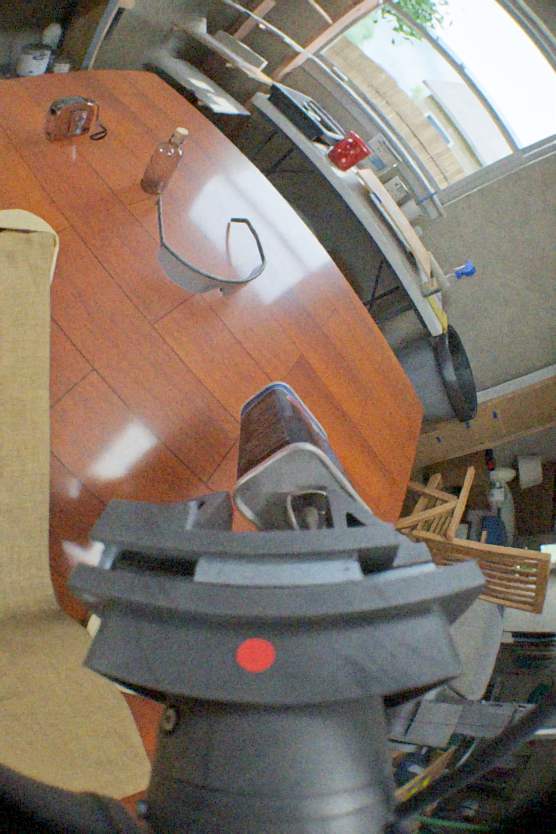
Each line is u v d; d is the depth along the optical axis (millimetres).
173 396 274
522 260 1050
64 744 74
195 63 902
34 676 101
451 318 1515
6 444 153
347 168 825
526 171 742
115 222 265
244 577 57
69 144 227
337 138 785
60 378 204
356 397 484
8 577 96
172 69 710
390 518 475
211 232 359
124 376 245
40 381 181
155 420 256
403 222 937
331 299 512
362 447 461
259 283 396
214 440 292
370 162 966
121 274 262
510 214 938
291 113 693
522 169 748
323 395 426
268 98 671
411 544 84
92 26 269
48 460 175
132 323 261
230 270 365
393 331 1794
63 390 204
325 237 1567
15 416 162
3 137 158
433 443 1849
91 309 234
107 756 90
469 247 1183
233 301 355
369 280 1633
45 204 207
